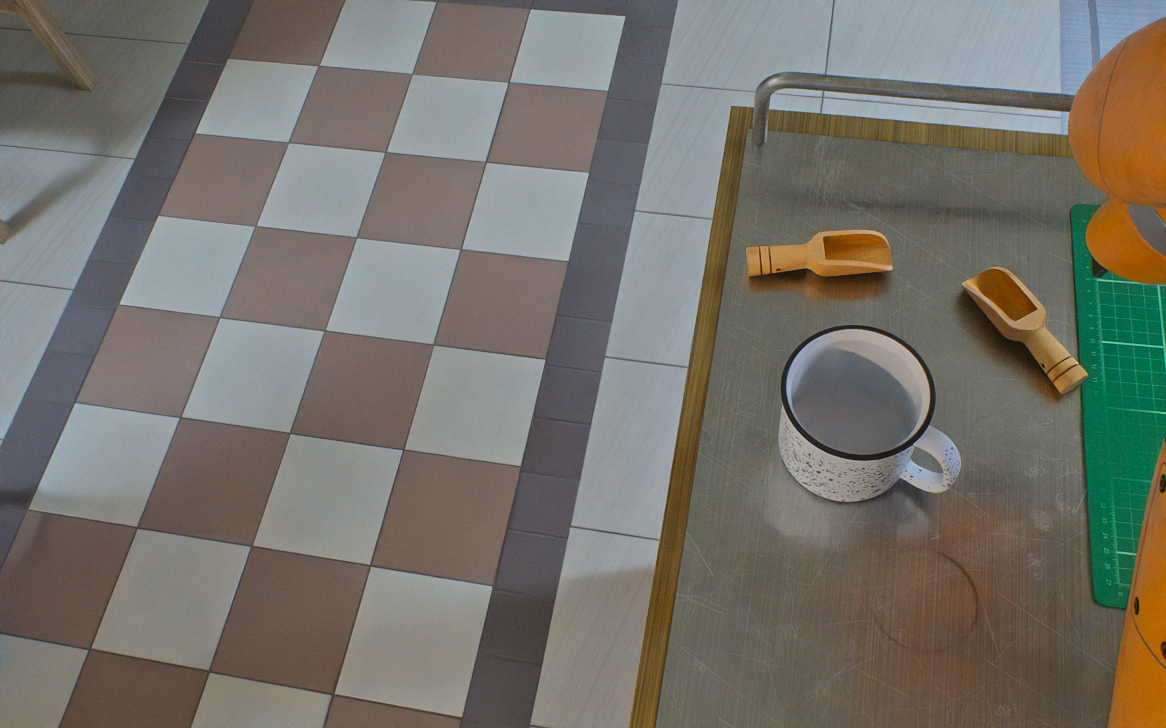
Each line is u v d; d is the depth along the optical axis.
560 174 2.157
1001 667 0.680
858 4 2.302
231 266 2.119
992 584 0.704
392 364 1.986
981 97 0.798
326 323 2.040
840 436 0.754
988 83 2.174
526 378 1.950
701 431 0.771
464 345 1.993
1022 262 0.814
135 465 1.934
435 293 2.050
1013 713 0.667
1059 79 2.164
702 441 0.768
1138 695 0.333
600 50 2.302
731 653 0.697
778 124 0.895
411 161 2.204
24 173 2.276
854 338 0.715
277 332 2.039
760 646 0.698
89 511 1.900
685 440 0.771
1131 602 0.340
